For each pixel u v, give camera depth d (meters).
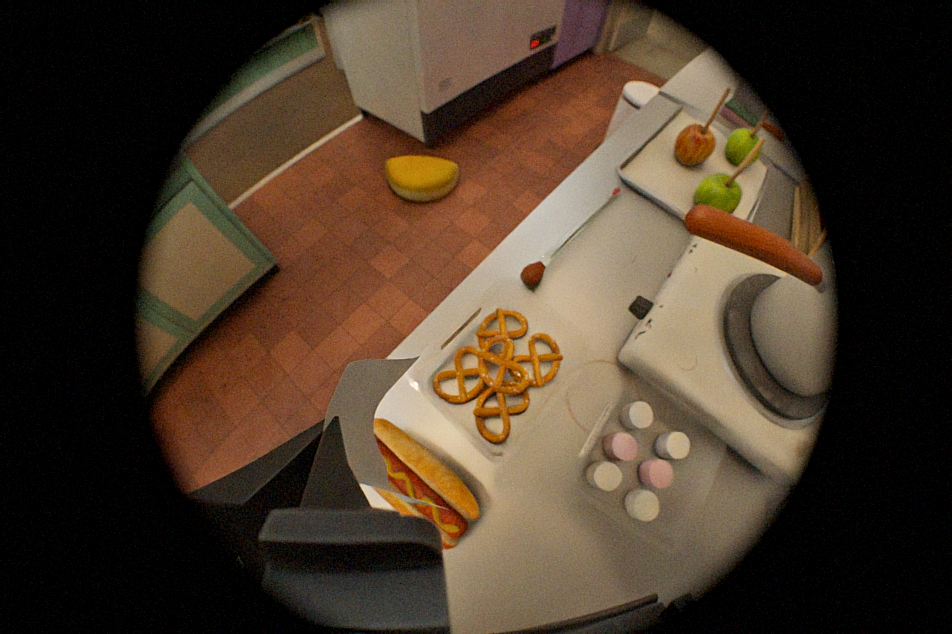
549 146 1.863
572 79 2.216
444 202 1.646
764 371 0.301
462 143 1.844
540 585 0.288
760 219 0.503
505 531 0.309
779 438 0.287
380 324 1.355
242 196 1.637
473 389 0.356
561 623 0.052
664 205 0.487
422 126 1.595
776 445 0.284
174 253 0.911
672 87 0.670
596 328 0.405
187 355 1.250
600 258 0.450
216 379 1.223
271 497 0.071
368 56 1.421
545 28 1.710
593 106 2.073
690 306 0.346
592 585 0.288
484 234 1.570
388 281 1.442
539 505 0.320
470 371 0.359
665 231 0.476
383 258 1.492
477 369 0.358
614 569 0.295
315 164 1.746
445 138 1.859
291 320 1.347
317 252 1.495
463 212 1.623
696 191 0.473
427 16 1.106
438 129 1.667
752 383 0.297
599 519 0.315
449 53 1.333
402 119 1.657
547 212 0.481
